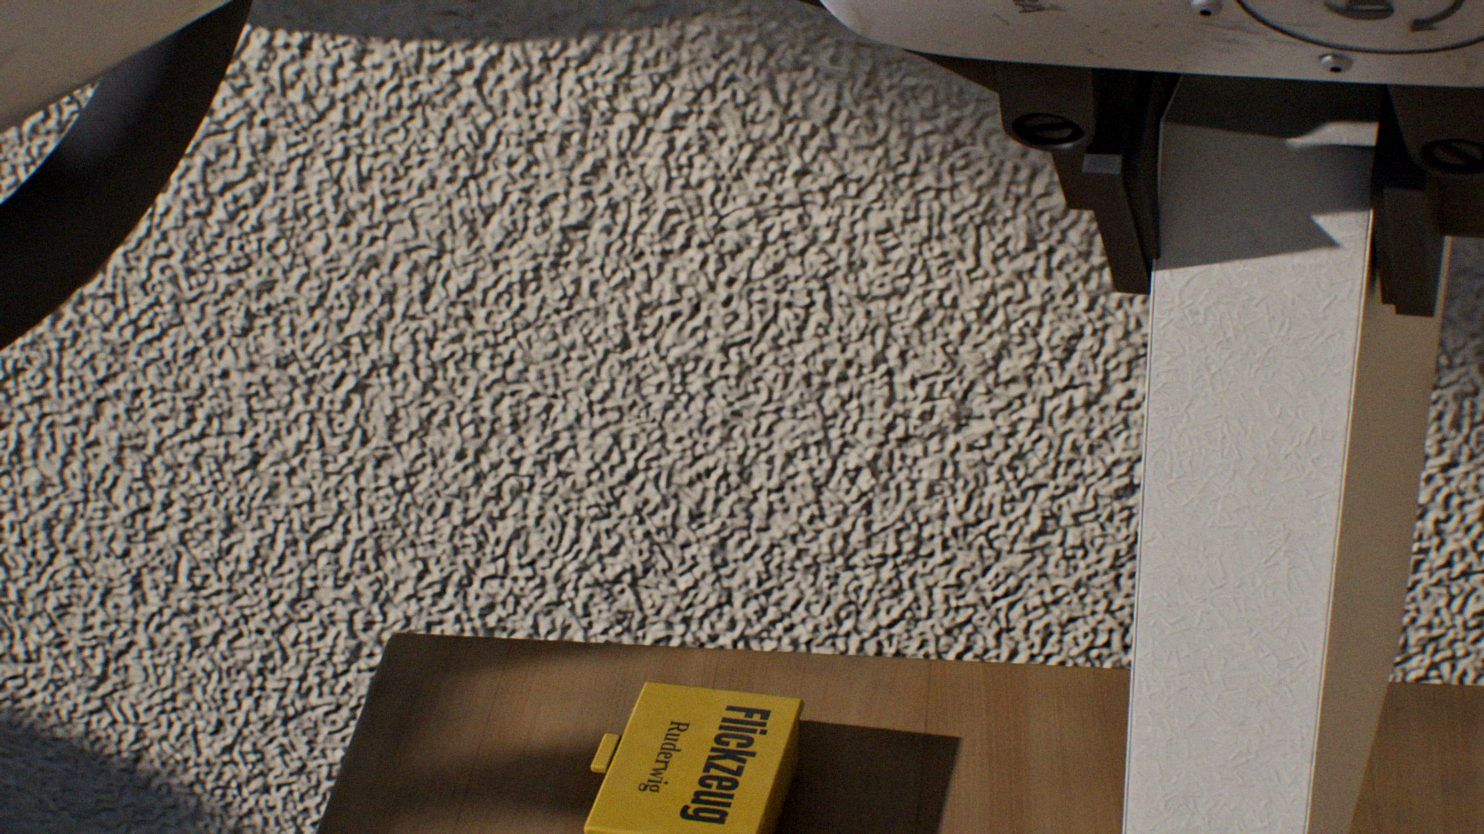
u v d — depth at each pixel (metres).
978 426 1.274
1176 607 0.445
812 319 1.256
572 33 1.201
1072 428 1.270
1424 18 0.322
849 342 1.260
